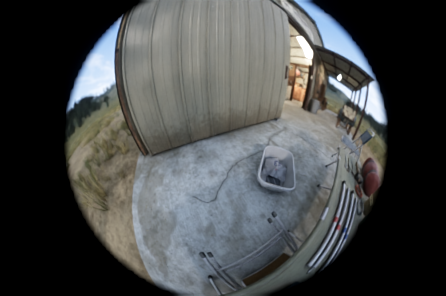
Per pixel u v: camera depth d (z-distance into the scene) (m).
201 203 0.649
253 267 0.210
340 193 0.215
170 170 0.898
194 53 0.694
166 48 0.524
